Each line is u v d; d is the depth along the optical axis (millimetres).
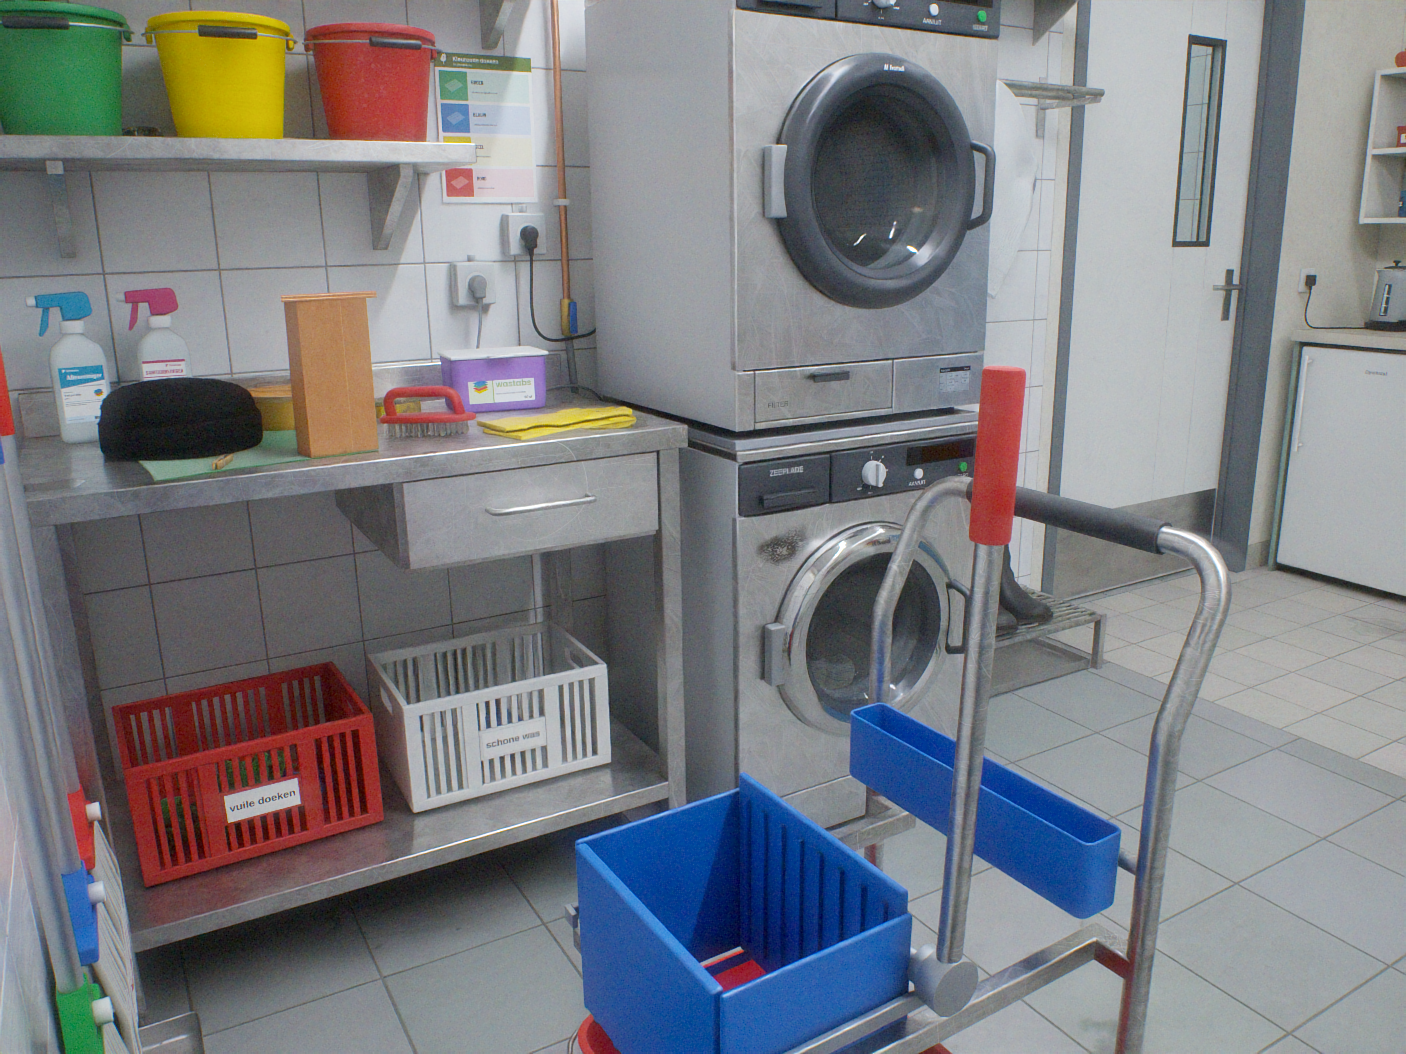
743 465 1935
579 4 2261
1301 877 2061
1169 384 3693
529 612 2512
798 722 2136
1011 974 964
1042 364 3200
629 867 1039
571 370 2398
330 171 2053
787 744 2134
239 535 2144
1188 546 944
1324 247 3815
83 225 1891
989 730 2719
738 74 1763
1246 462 3853
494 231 2276
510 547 1801
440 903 2030
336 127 1900
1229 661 3130
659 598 1994
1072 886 957
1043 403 3239
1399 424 3476
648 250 2108
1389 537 3556
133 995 1442
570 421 1914
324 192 2087
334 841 1877
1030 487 3287
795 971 825
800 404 1974
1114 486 3657
